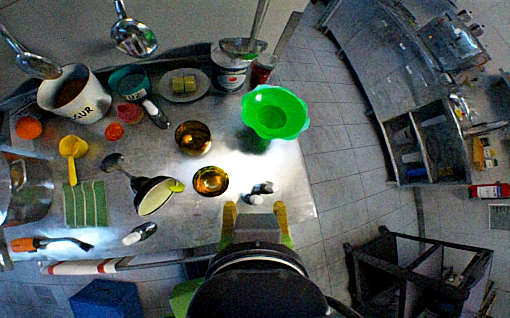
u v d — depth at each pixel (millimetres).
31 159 271
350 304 1345
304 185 474
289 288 69
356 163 1601
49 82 253
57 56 243
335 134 1597
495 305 594
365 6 1146
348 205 1502
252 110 359
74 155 315
